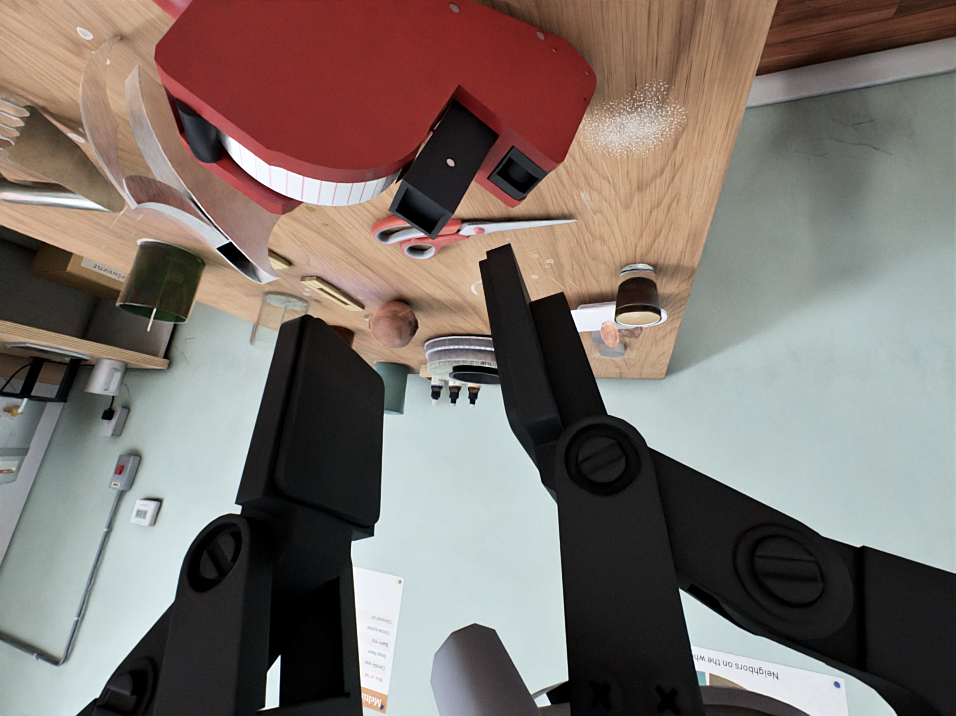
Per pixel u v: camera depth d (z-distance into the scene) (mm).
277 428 68
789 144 1074
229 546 61
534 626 935
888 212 950
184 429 1494
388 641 1030
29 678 1382
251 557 59
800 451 869
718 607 53
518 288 69
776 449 884
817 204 1006
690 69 230
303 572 67
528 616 945
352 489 79
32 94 292
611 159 302
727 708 61
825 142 1045
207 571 59
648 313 432
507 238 424
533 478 1034
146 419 1578
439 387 1060
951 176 930
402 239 423
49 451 1717
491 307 70
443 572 1037
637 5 201
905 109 1005
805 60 1098
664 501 51
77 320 1814
